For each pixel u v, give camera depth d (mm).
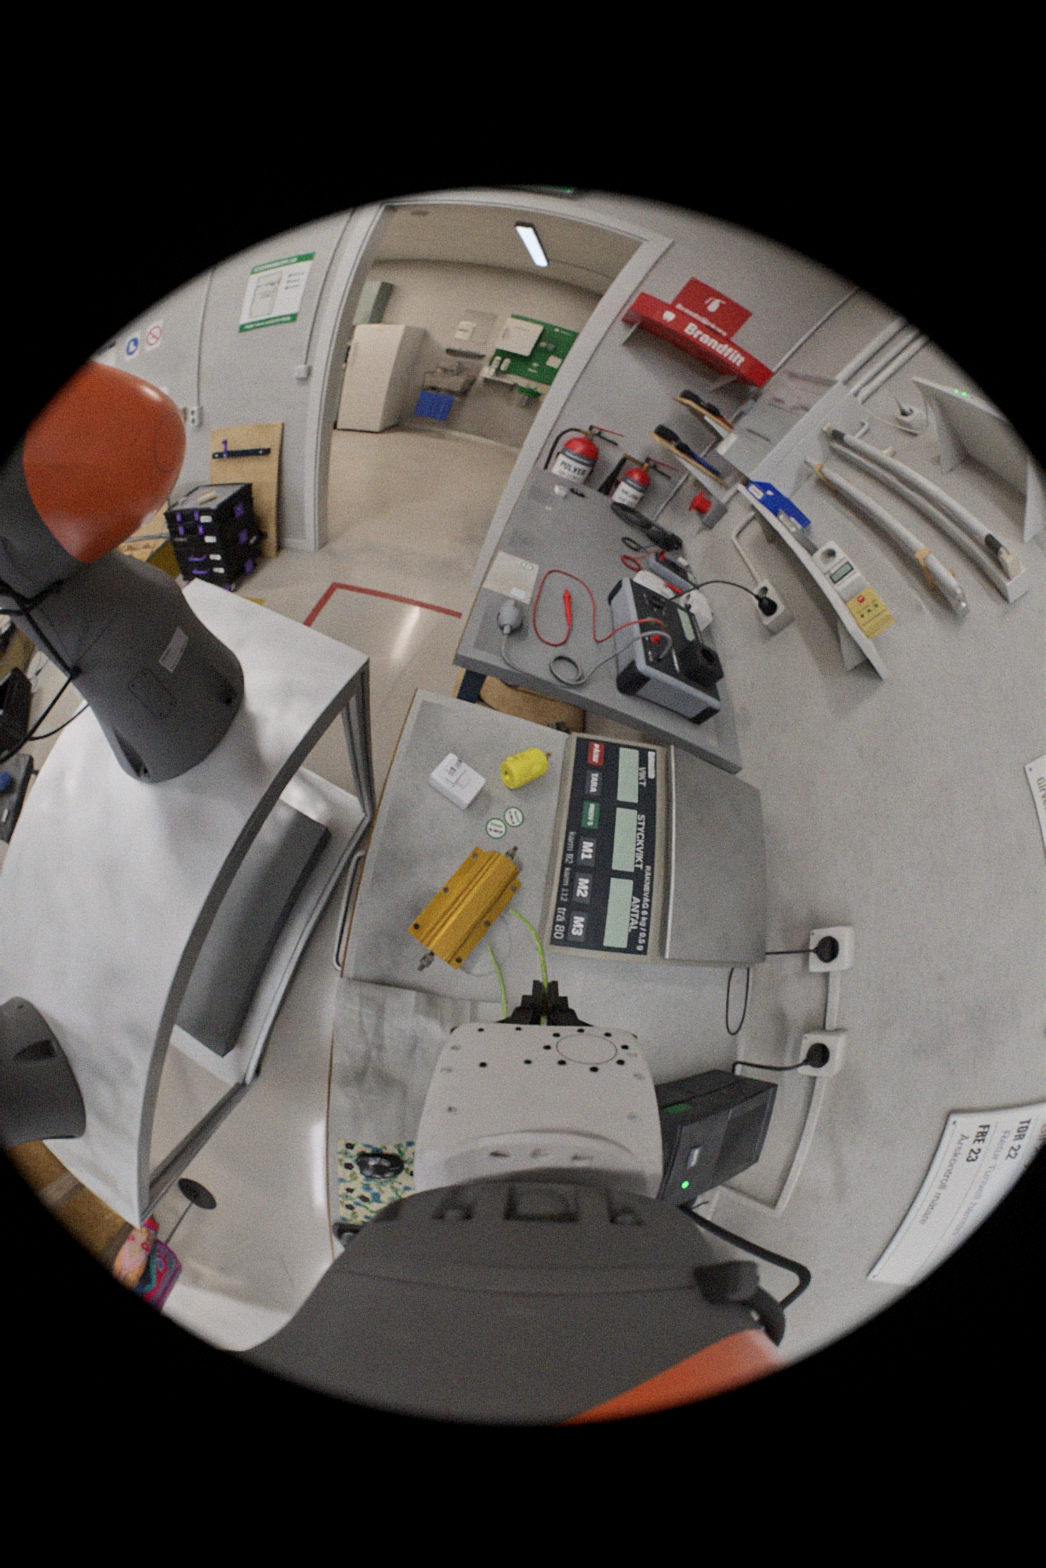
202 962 685
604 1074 120
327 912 1087
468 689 596
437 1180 72
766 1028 439
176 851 300
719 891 403
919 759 296
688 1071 413
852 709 424
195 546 935
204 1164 499
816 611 496
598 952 370
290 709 407
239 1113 689
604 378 656
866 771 391
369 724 641
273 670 412
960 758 225
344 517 1691
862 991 307
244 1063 693
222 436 659
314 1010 959
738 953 386
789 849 518
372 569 1613
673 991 448
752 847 453
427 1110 99
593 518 847
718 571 817
